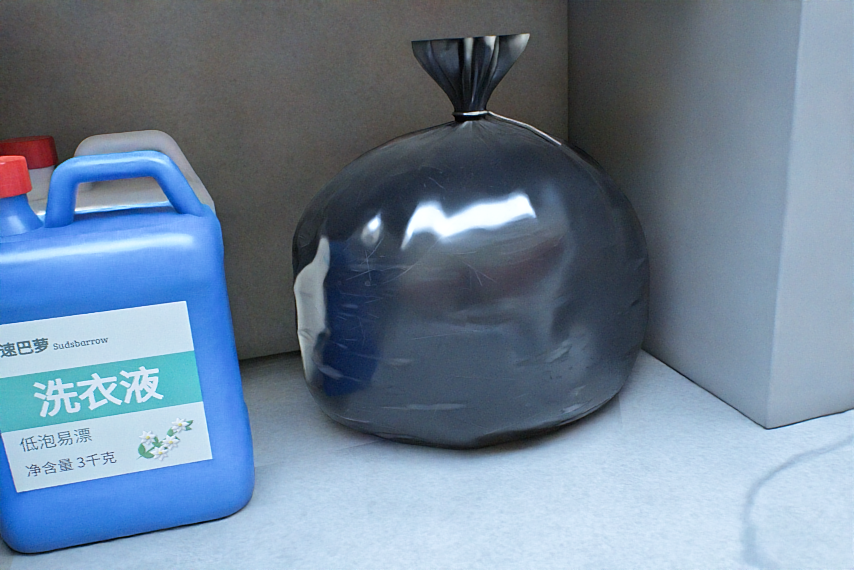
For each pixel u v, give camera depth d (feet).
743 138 2.126
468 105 2.243
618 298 2.245
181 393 1.832
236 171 2.741
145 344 1.777
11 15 2.398
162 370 1.804
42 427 1.776
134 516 1.889
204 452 1.890
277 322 2.947
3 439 1.763
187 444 1.873
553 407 2.114
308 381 2.270
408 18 2.775
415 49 2.240
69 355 1.743
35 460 1.795
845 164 2.027
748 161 2.121
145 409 1.822
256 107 2.701
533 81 2.990
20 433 1.768
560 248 2.011
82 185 2.252
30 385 1.741
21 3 2.398
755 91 2.054
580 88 2.945
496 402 2.049
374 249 1.999
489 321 1.946
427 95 2.876
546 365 2.058
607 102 2.774
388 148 2.202
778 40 1.949
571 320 2.098
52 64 2.471
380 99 2.826
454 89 2.217
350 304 2.039
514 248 1.945
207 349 1.831
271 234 2.844
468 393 2.036
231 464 1.929
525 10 2.900
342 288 2.045
